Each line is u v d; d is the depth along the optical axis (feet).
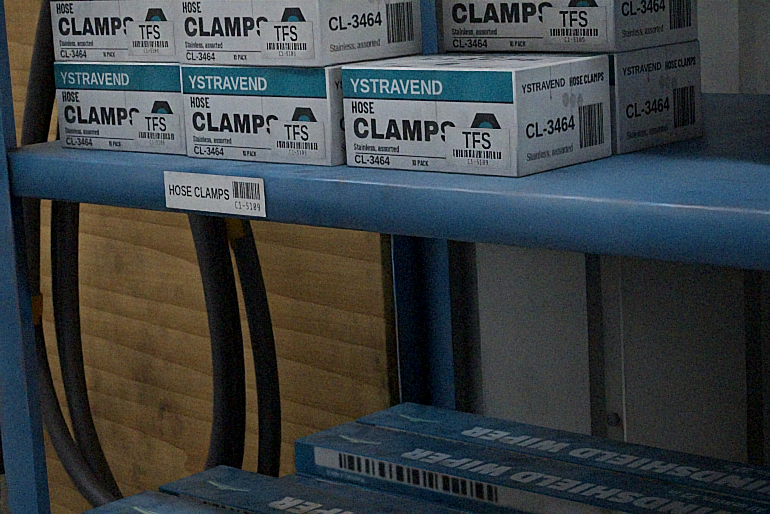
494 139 3.365
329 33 3.604
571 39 3.592
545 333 5.188
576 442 4.700
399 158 3.531
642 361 4.976
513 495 4.373
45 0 5.750
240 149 3.804
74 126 4.180
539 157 3.387
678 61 3.695
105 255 6.374
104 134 4.116
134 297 6.306
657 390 4.959
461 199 3.281
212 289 5.471
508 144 3.345
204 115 3.860
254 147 3.775
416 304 5.408
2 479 6.831
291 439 5.889
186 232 6.064
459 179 3.374
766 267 2.880
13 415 4.313
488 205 3.241
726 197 3.002
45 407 6.194
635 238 3.039
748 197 2.990
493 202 3.232
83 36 4.114
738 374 4.775
